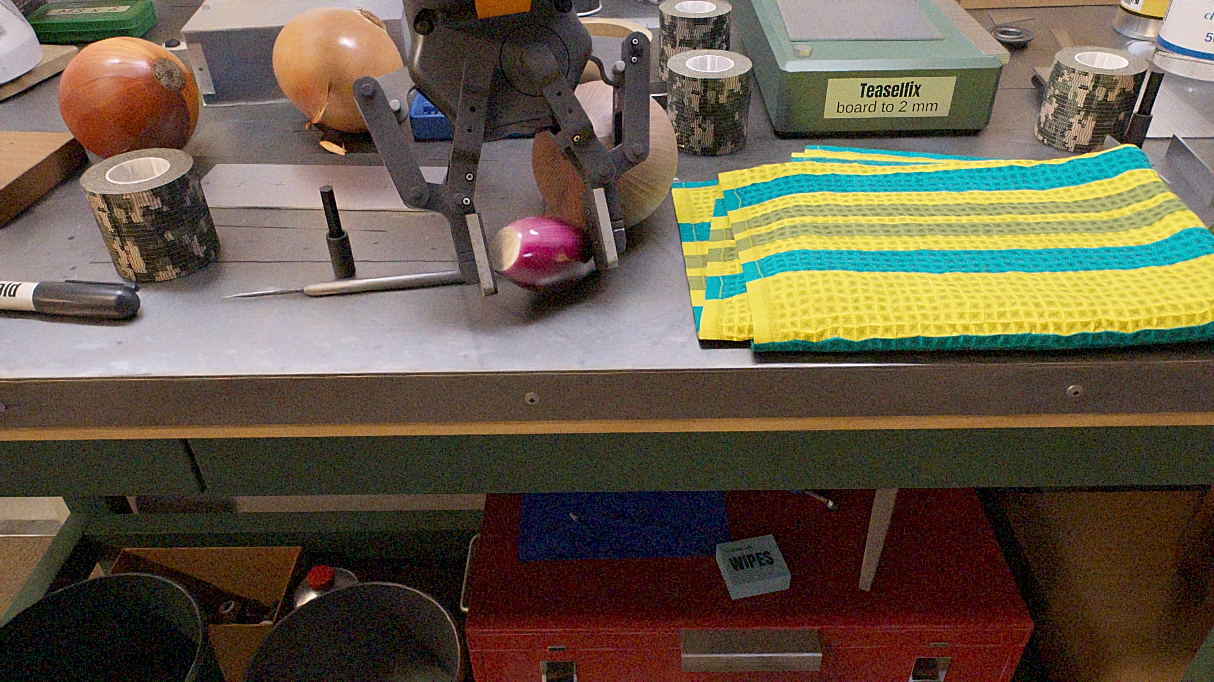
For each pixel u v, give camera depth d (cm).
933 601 80.7
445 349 41.1
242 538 125.4
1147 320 38.9
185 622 104.5
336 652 109.0
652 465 52.9
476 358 40.5
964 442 51.7
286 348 41.4
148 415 41.4
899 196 48.0
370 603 106.8
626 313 43.1
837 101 57.4
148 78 52.8
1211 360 39.4
